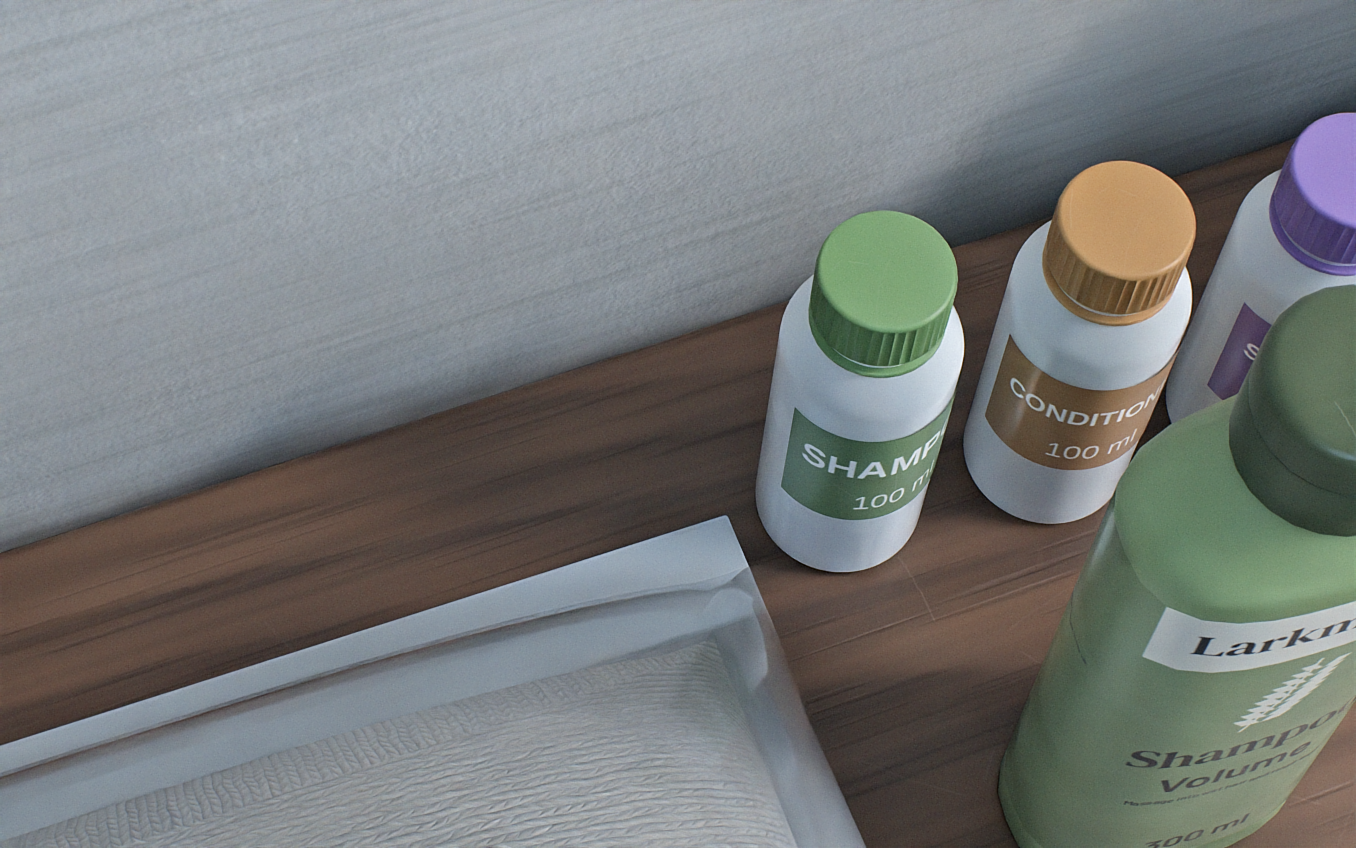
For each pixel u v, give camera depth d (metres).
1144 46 0.718
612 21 0.615
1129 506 0.513
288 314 0.670
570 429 0.696
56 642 0.662
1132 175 0.604
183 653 0.662
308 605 0.669
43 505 0.705
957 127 0.717
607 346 0.748
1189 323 0.719
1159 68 0.732
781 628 0.673
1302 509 0.487
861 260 0.590
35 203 0.591
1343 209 0.602
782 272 0.750
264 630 0.666
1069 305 0.610
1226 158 0.794
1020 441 0.655
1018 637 0.675
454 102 0.619
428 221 0.658
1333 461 0.471
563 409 0.698
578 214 0.682
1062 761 0.594
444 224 0.662
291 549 0.676
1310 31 0.746
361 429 0.735
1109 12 0.696
